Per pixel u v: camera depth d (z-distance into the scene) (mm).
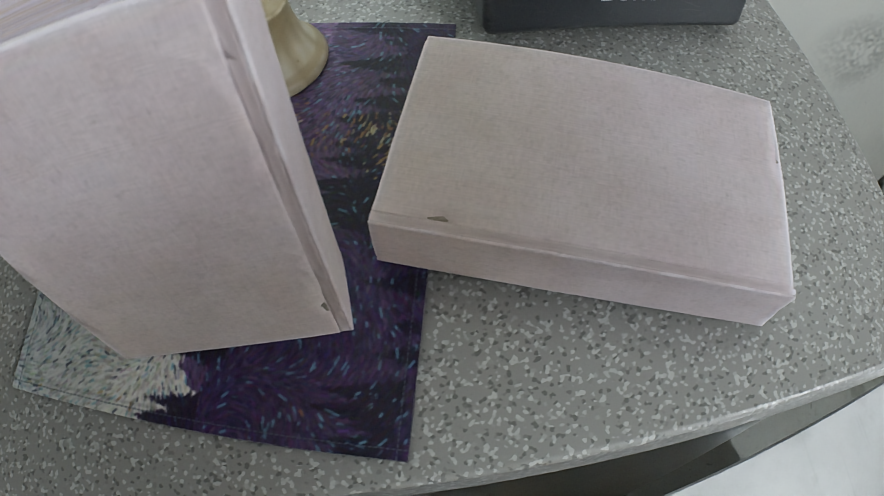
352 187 343
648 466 663
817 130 363
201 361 295
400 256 306
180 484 267
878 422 307
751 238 274
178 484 267
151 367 294
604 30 406
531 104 313
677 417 278
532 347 298
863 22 779
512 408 284
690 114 310
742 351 292
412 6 422
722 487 299
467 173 292
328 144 358
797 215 330
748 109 314
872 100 969
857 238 322
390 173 293
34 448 272
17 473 264
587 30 406
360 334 301
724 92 319
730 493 297
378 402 284
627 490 951
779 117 368
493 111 311
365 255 322
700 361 291
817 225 327
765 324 298
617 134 303
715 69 389
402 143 302
